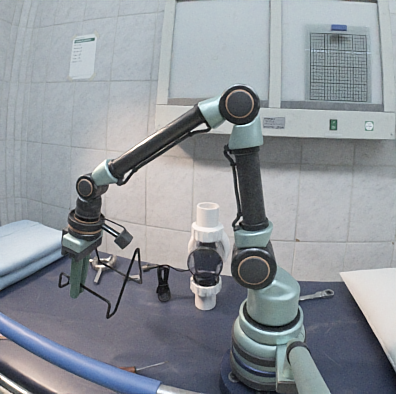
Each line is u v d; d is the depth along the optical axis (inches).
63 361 7.98
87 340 16.83
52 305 20.14
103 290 24.59
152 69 38.80
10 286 20.91
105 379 7.62
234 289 27.60
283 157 34.98
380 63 30.90
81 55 41.05
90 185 15.07
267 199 34.93
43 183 41.00
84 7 41.79
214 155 36.45
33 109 42.30
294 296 13.46
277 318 12.97
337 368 15.05
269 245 15.00
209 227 23.96
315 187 34.04
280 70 32.44
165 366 15.51
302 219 34.00
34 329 16.21
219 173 36.19
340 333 19.25
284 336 12.49
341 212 33.23
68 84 41.20
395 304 18.05
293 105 31.96
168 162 37.45
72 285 15.10
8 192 40.09
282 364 10.92
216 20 34.65
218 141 36.48
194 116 15.19
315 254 33.34
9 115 40.90
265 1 33.76
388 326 16.26
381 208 32.33
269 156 35.27
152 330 19.61
